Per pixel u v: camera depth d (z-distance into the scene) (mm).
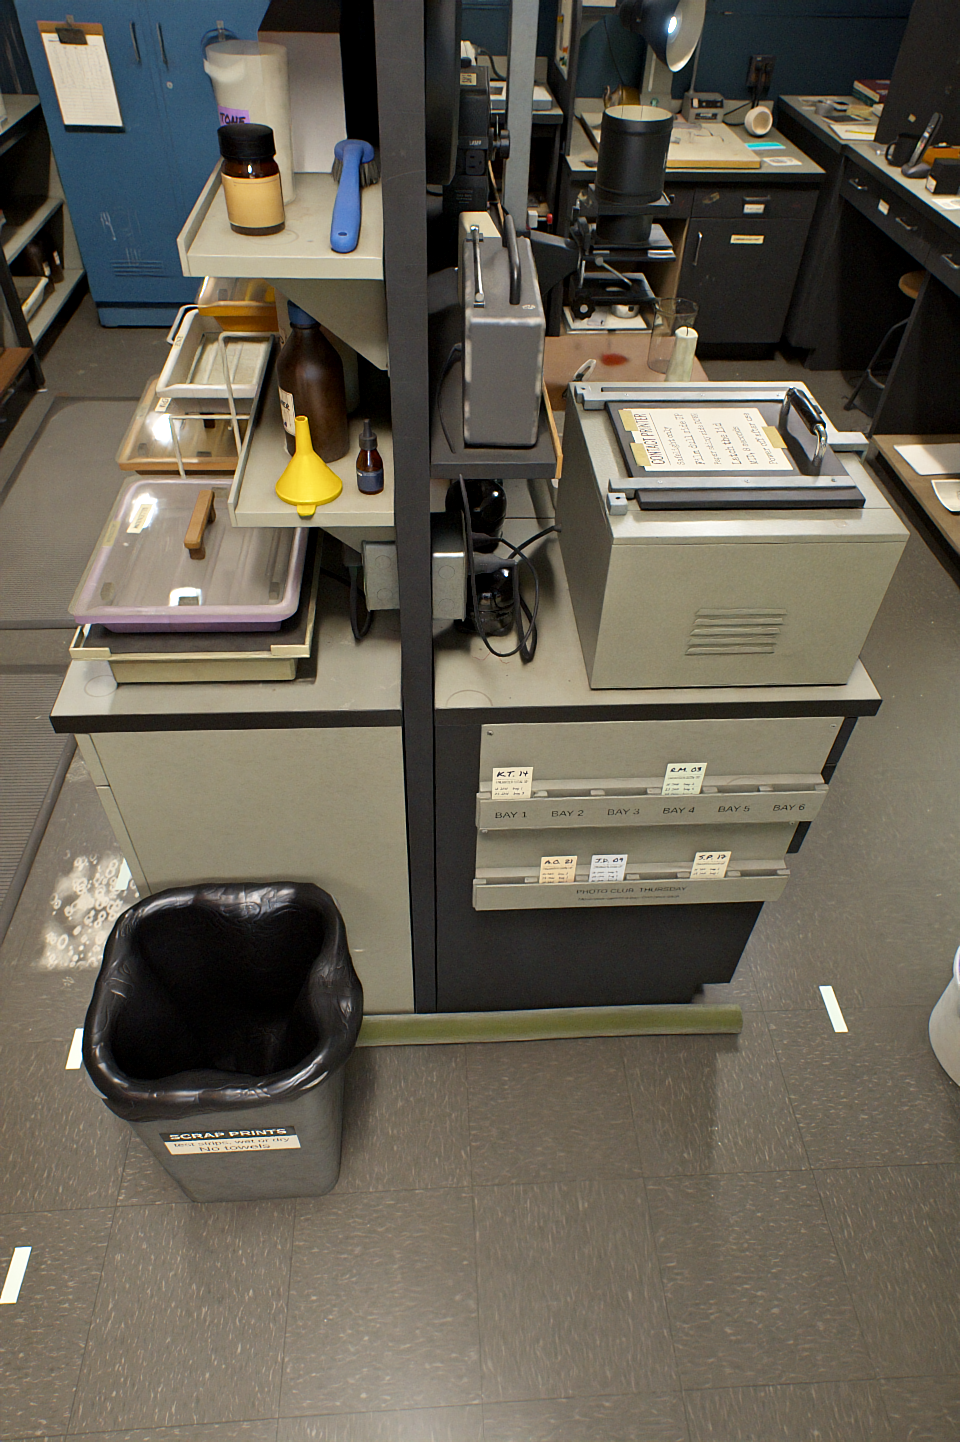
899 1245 1557
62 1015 1807
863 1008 1867
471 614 1277
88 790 2222
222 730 1222
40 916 1966
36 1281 1484
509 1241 1542
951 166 2956
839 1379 1422
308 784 1308
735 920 1628
